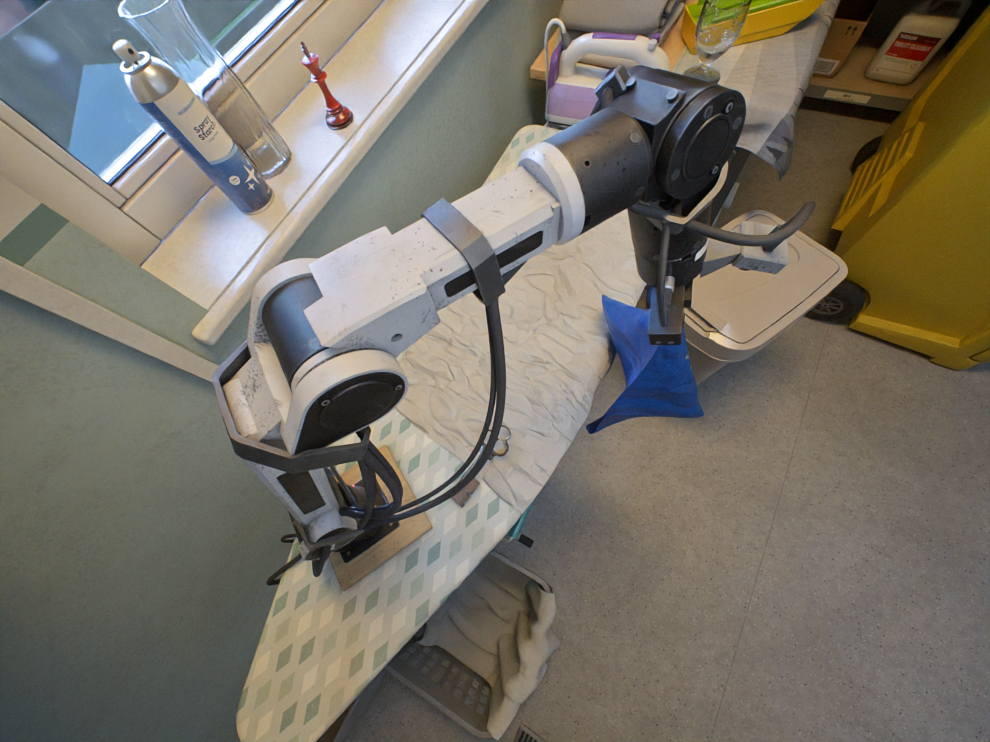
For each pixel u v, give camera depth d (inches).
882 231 44.50
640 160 8.39
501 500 21.34
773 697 43.25
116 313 16.72
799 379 55.55
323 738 42.59
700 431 54.86
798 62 32.79
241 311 21.88
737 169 37.89
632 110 8.69
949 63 48.53
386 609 20.15
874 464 50.25
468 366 24.59
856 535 47.70
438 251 8.07
